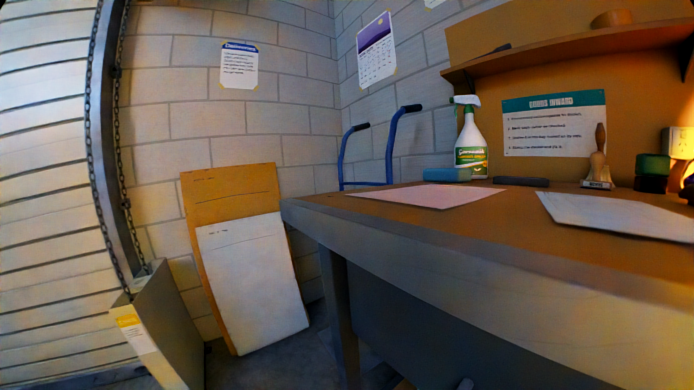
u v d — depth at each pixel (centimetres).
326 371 73.8
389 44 75.6
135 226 60.2
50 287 27.8
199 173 76.3
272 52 85.8
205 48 64.4
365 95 98.9
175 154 68.4
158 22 45.9
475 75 46.0
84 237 40.2
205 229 75.6
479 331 9.7
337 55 110.6
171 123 64.3
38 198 25.3
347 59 103.4
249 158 91.3
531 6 25.8
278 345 89.2
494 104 46.5
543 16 24.8
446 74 48.2
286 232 102.2
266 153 96.5
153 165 62.7
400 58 73.7
